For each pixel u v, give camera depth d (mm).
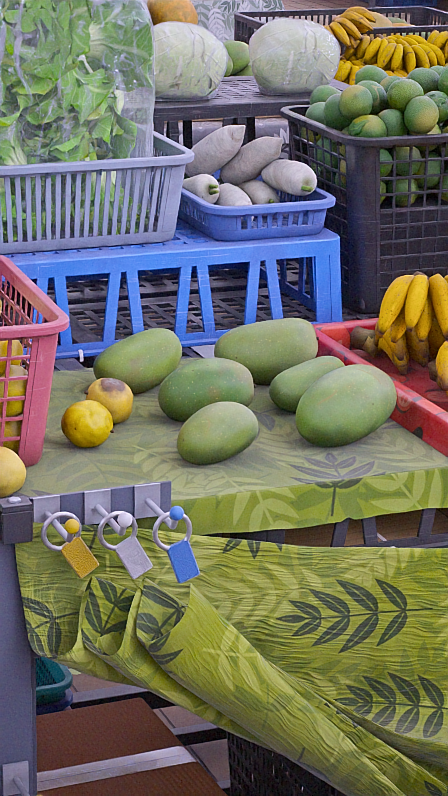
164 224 2687
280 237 2741
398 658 2286
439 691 2332
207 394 2347
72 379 2540
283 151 4693
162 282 3015
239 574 2167
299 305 2914
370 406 2287
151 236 2687
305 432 2290
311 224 2744
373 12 5431
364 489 2219
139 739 2819
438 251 2876
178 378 2359
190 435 2221
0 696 2112
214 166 2876
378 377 2310
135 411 2422
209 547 2141
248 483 2192
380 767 2264
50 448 2289
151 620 2087
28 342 2301
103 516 2059
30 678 2119
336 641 2247
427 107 2765
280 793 2844
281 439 2335
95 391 2349
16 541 2038
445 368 2407
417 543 2267
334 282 2756
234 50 4784
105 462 2249
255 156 2833
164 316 2834
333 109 2815
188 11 5258
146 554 2117
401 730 2311
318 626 2230
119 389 2351
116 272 2631
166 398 2362
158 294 2957
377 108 2829
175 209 2691
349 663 2268
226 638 2102
